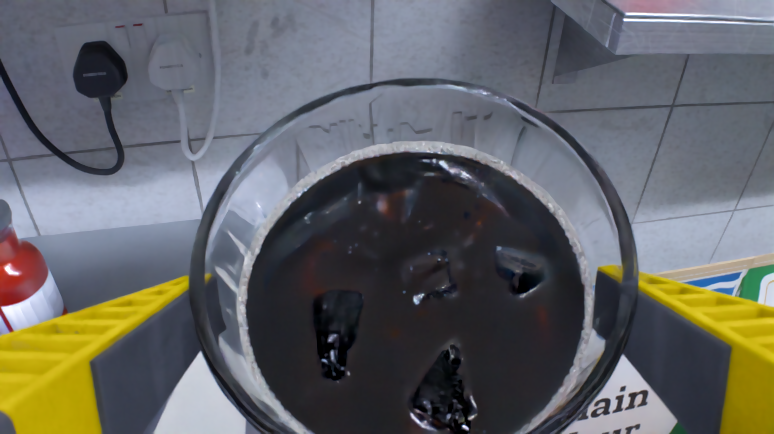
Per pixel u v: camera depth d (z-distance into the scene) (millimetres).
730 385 74
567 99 700
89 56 516
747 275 823
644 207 850
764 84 749
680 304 92
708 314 88
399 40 609
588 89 697
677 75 710
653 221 874
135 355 86
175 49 532
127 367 83
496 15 613
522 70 662
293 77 611
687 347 84
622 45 374
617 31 371
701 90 733
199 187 670
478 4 601
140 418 86
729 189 868
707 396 78
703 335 80
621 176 800
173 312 103
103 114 588
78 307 568
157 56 532
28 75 543
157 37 543
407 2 585
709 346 78
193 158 613
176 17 537
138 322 90
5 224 442
